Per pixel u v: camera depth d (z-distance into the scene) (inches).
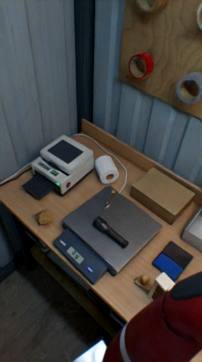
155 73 46.35
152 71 45.26
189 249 45.83
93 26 51.14
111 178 54.11
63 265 66.80
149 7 39.19
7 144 53.23
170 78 44.92
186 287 12.93
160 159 57.51
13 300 72.83
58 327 68.94
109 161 53.85
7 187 53.21
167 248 45.67
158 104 49.98
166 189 50.31
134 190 50.83
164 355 15.78
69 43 52.42
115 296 40.27
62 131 63.63
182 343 14.42
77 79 58.50
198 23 34.76
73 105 62.73
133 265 43.58
